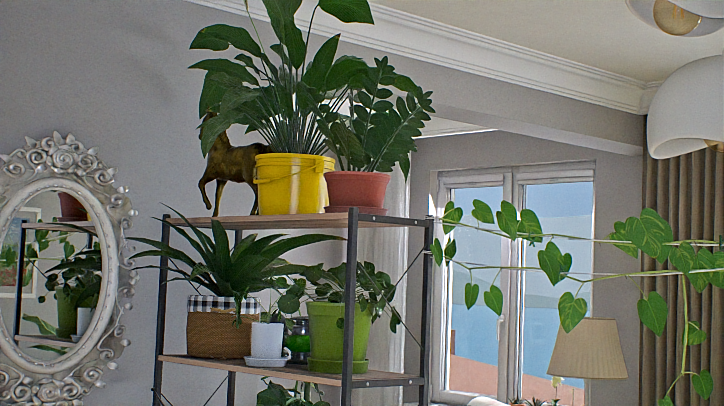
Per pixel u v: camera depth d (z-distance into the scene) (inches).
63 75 128.24
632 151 224.07
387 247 272.74
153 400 131.59
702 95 79.55
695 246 205.19
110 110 132.49
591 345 208.83
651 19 83.59
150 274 135.76
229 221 123.00
